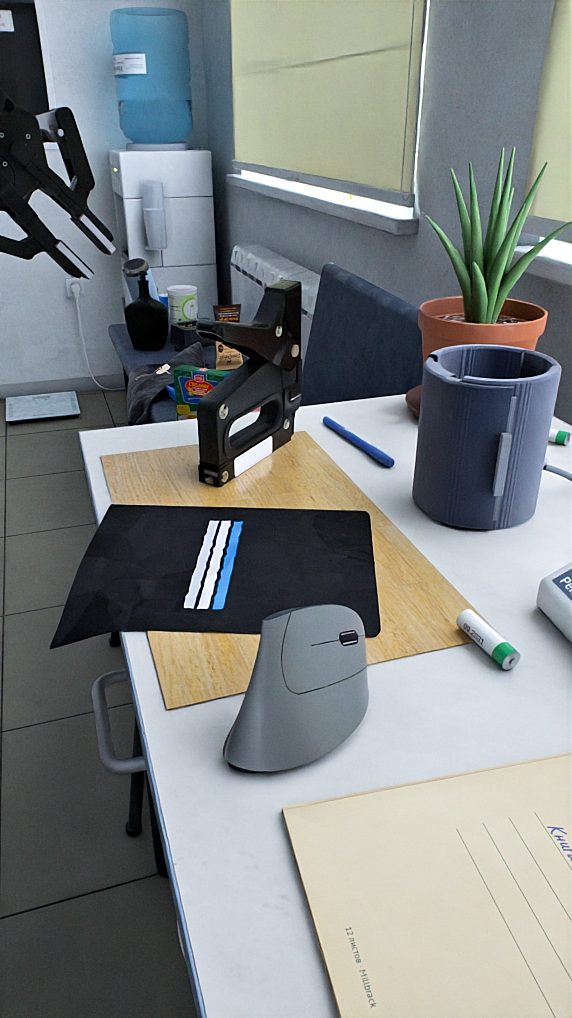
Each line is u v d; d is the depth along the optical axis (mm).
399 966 311
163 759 416
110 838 1231
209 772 408
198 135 2937
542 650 500
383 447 809
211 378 1605
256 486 721
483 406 588
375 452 775
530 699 458
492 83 1181
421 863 353
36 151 556
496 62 1164
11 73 2653
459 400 595
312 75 1816
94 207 2937
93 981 1028
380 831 369
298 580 571
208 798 392
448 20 1271
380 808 381
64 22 2643
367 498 697
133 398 1896
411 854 357
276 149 2145
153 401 1832
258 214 2462
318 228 1973
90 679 1578
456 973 308
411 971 309
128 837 1233
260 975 312
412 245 1502
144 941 1077
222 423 697
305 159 1942
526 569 589
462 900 336
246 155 2432
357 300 1211
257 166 2311
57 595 1856
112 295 3106
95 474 750
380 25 1463
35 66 2666
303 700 412
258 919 333
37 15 2598
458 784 395
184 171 2675
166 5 2713
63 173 2851
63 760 1381
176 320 2466
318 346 1377
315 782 401
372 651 496
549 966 311
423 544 624
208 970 314
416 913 331
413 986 303
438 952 316
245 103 2360
